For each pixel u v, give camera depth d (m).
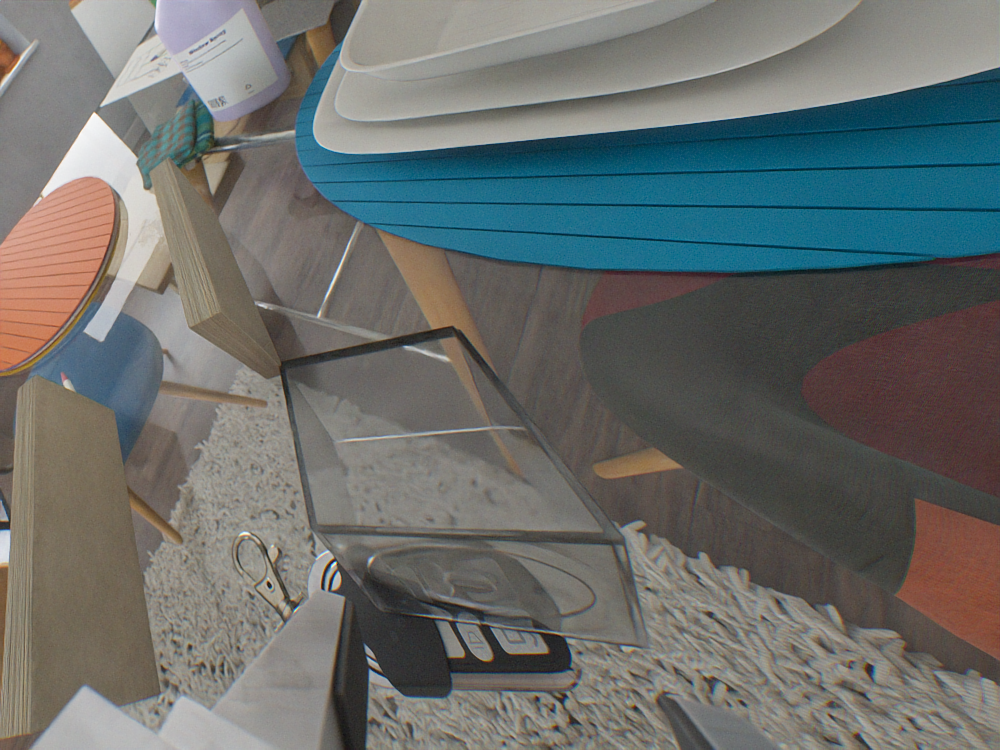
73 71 2.001
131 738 0.054
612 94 0.198
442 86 0.264
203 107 0.502
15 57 1.845
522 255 0.198
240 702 0.068
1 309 0.609
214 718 0.063
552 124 0.203
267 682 0.072
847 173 0.144
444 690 0.138
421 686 0.141
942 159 0.132
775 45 0.155
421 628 0.147
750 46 0.161
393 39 0.285
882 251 0.131
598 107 0.196
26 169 1.929
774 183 0.154
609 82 0.190
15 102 1.844
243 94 0.419
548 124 0.204
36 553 0.199
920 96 0.142
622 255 0.173
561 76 0.212
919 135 0.138
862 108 0.149
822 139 0.152
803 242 0.142
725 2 0.181
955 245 0.123
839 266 0.135
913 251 0.127
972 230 0.122
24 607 0.184
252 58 0.384
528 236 0.200
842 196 0.142
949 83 0.139
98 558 0.228
